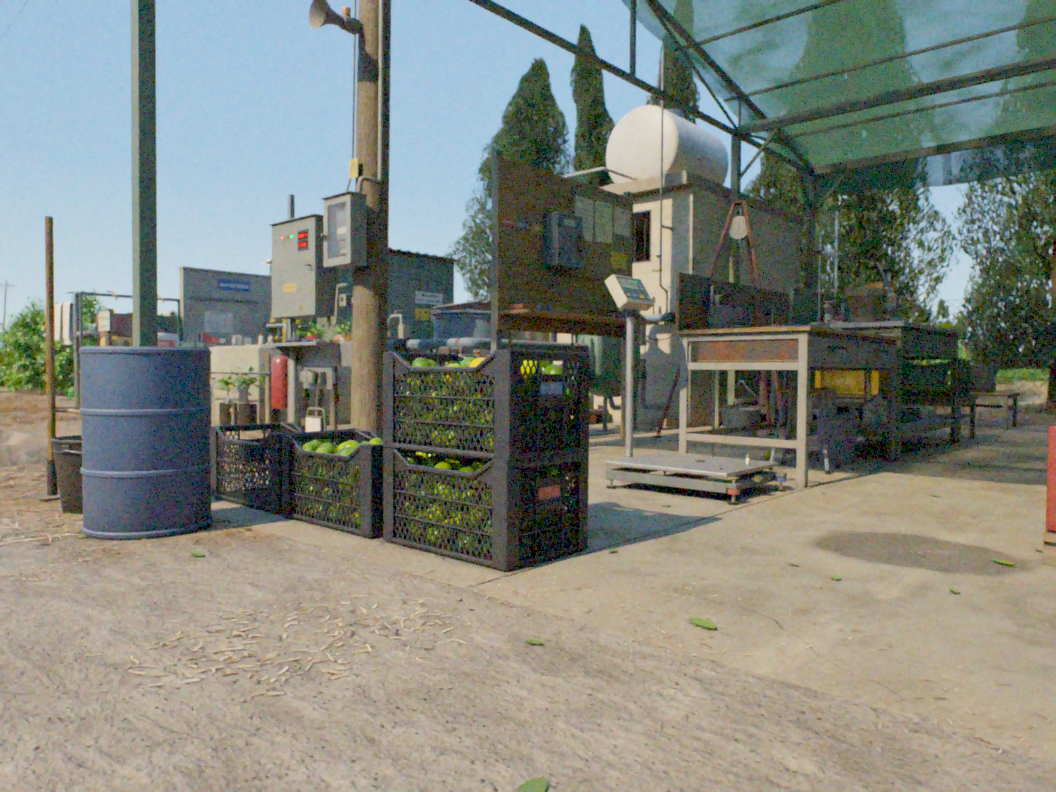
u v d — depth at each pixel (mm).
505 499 1974
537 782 966
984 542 2370
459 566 2044
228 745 1060
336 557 2135
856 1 6062
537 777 982
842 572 2006
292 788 951
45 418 7582
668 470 3203
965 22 6112
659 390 7372
